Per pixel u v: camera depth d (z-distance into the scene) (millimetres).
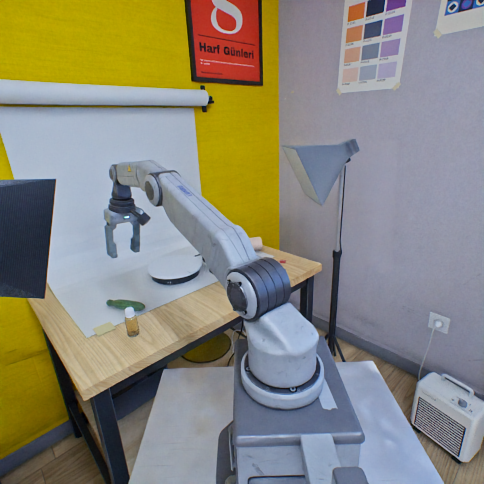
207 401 708
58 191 1162
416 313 1569
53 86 1030
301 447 382
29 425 1304
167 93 1291
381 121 1451
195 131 1495
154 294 1059
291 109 1794
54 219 1173
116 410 1192
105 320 924
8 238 561
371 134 1500
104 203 1284
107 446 778
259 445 391
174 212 574
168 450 604
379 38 1366
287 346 408
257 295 425
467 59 1173
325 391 452
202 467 571
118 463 812
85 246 1256
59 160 1142
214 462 578
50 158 1122
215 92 1539
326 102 1625
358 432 391
